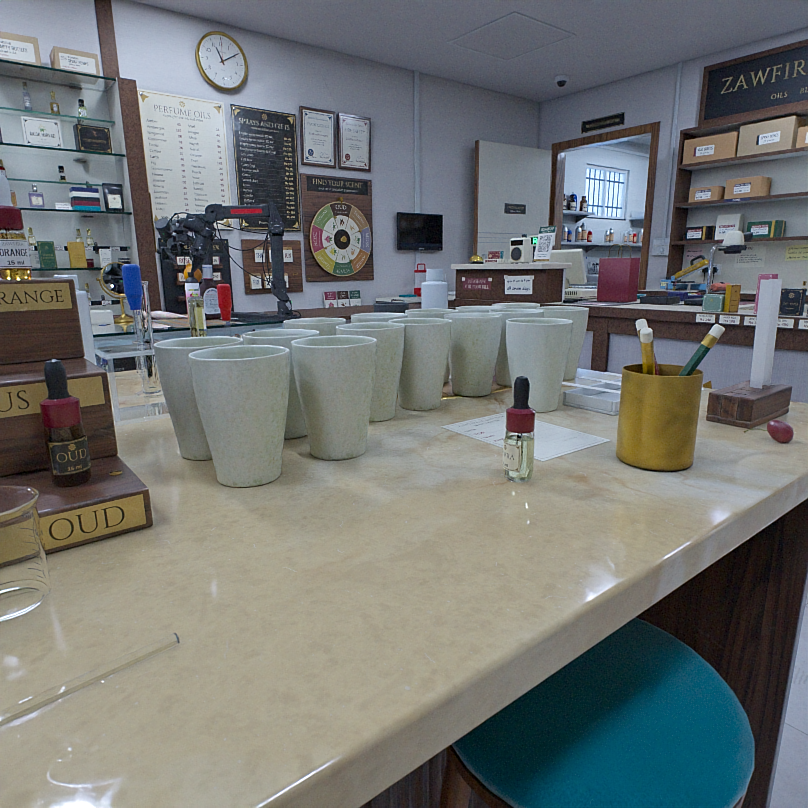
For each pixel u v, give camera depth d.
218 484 0.482
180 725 0.228
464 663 0.262
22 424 0.421
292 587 0.326
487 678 0.259
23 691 0.248
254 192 3.785
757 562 0.777
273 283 2.409
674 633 0.891
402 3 3.257
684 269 4.157
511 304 1.014
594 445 0.571
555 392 0.698
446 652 0.270
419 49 3.955
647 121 4.542
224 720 0.231
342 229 4.214
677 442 0.489
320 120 3.973
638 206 7.387
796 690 1.500
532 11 3.381
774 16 3.491
